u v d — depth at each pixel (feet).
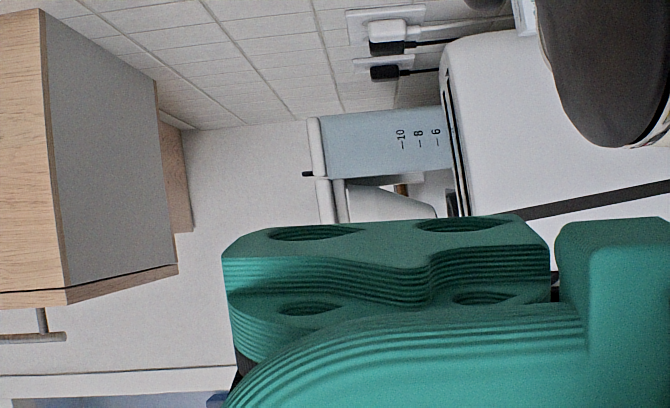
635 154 2.287
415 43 3.251
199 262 5.917
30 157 2.364
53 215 2.358
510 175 2.306
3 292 2.413
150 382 5.858
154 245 3.445
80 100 2.716
